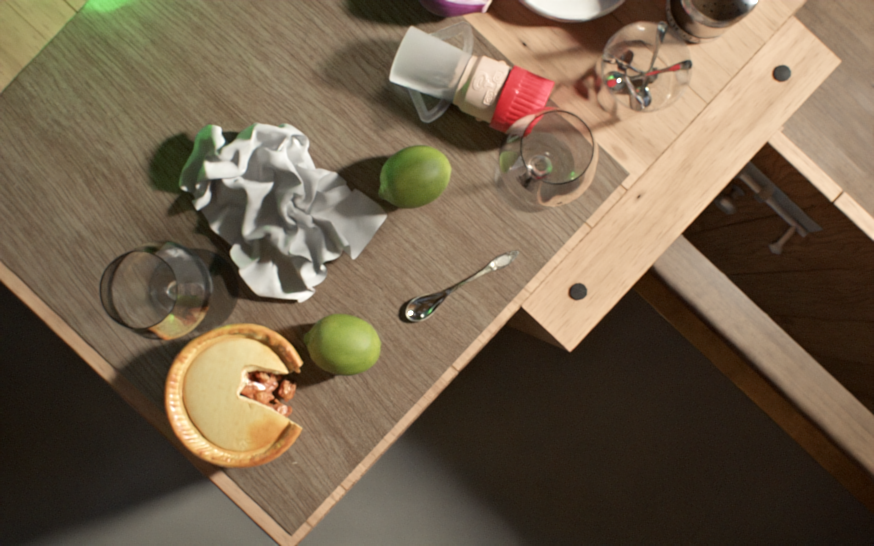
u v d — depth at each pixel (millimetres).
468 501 2016
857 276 1326
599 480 2017
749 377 2018
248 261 1087
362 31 1106
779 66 1148
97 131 1104
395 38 1106
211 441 1063
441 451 2017
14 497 2015
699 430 2019
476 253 1102
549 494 2016
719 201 1395
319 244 1080
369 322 1101
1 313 2021
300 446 1099
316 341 1052
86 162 1103
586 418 2019
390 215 1103
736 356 2018
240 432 1059
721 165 1149
